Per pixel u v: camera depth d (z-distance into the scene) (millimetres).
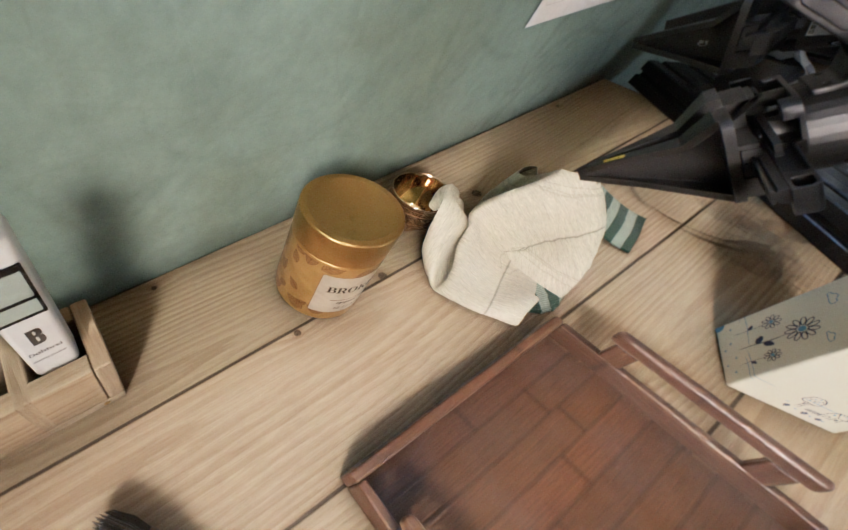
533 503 268
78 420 306
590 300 383
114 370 272
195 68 246
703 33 356
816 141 223
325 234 283
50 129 225
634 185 295
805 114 224
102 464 286
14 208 252
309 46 281
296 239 318
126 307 372
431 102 431
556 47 493
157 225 340
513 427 299
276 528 263
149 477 281
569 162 523
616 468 282
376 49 320
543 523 261
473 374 333
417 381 329
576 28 483
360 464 268
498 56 433
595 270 406
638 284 396
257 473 284
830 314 286
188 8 216
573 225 341
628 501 269
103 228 308
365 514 267
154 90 242
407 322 365
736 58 330
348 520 266
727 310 377
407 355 344
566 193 332
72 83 213
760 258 419
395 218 295
